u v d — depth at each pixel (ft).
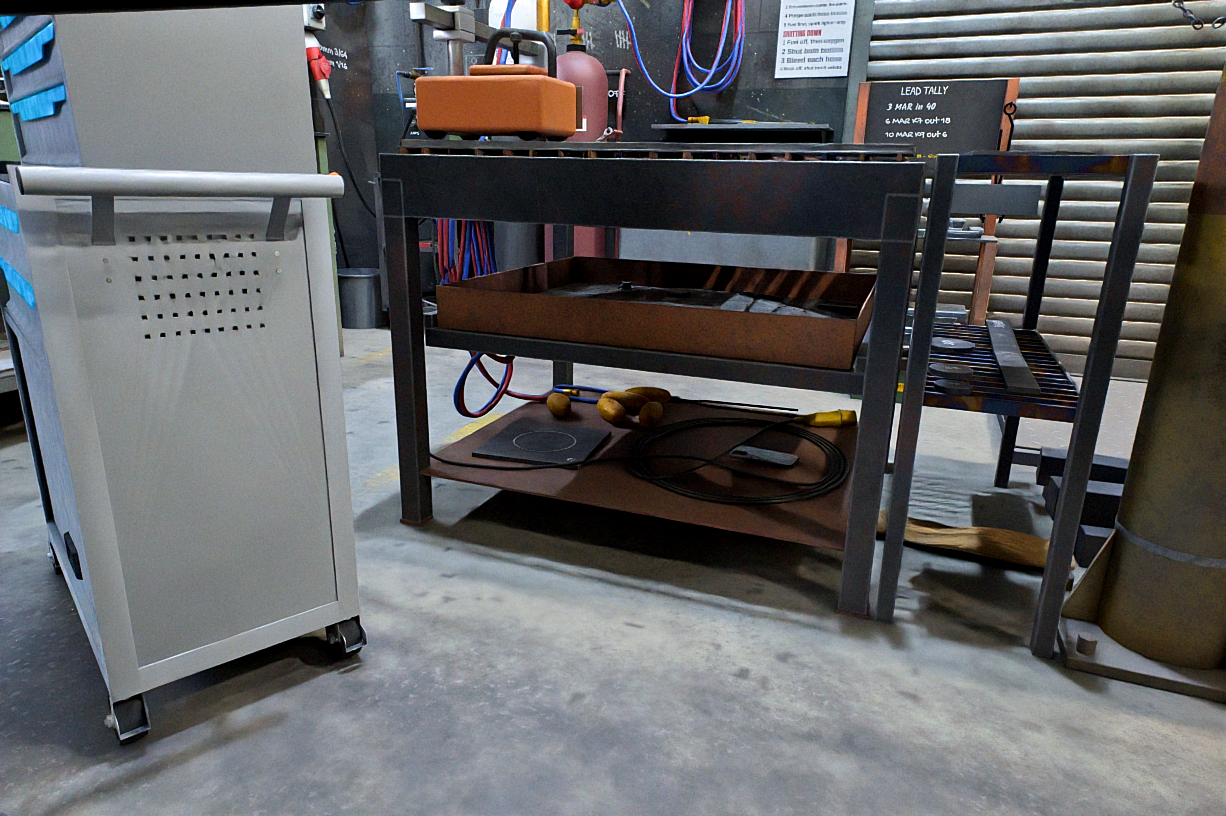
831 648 4.327
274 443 3.569
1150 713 3.891
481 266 6.835
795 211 4.161
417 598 4.725
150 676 3.452
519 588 4.862
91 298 2.993
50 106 3.198
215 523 3.483
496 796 3.256
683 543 5.506
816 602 4.788
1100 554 4.420
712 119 11.233
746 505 5.150
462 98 4.822
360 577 4.954
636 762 3.458
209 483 3.426
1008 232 10.349
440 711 3.752
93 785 3.292
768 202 4.199
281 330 3.473
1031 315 6.235
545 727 3.659
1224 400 3.779
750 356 4.657
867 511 4.446
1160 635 4.156
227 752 3.476
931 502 6.320
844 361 4.466
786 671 4.115
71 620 4.447
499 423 6.700
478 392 9.129
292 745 3.521
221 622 3.605
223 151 3.189
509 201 4.745
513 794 3.268
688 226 4.389
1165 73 9.385
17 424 7.663
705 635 4.415
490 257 6.688
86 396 3.050
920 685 4.037
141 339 3.131
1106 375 3.843
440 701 3.822
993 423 8.426
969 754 3.569
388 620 4.491
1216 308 3.738
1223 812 3.306
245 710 3.740
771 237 10.072
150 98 2.992
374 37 13.169
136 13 2.908
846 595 4.625
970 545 5.354
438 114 4.908
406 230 5.088
